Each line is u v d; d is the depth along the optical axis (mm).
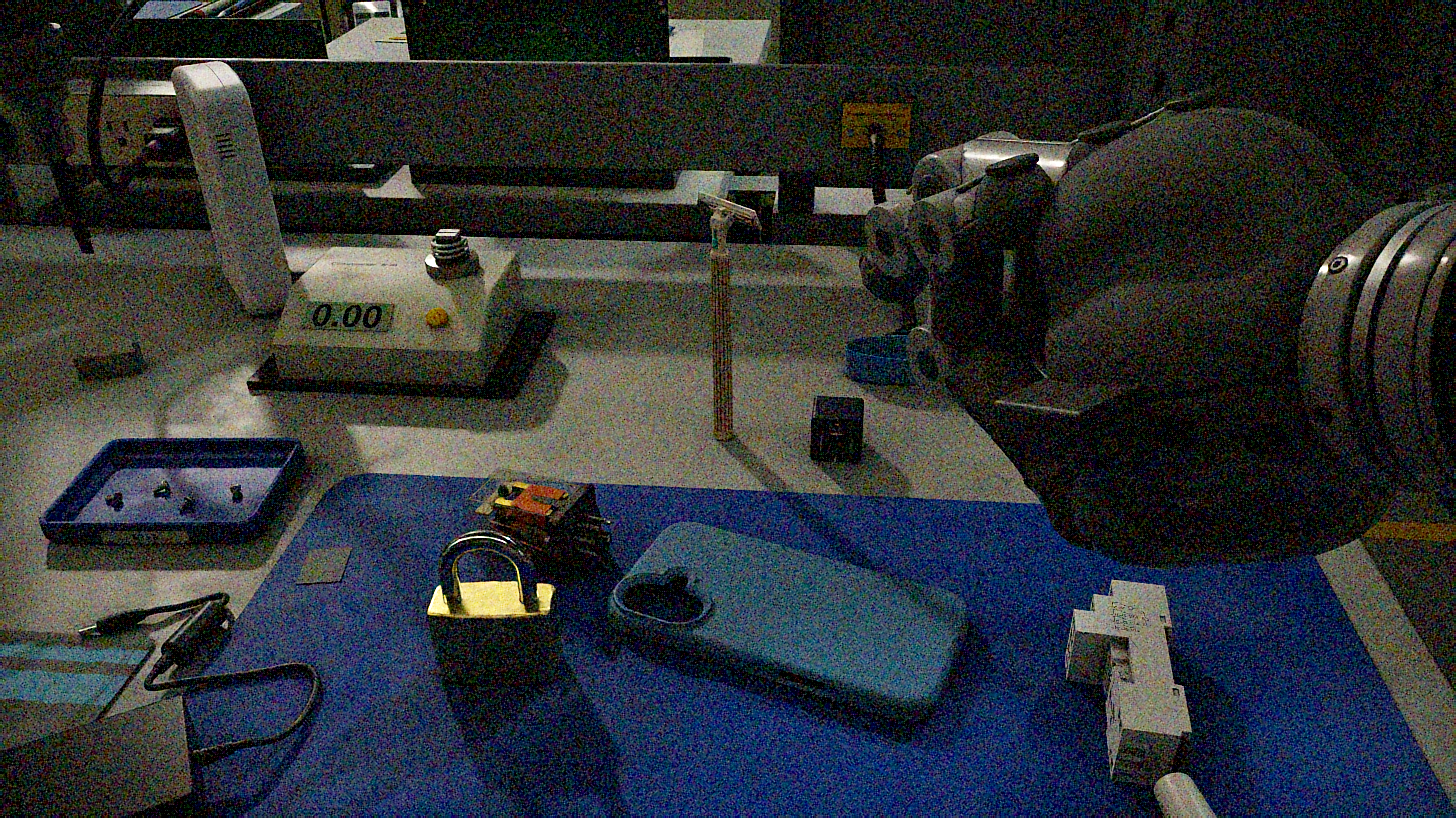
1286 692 464
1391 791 420
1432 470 211
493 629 457
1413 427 208
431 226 998
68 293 825
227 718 461
